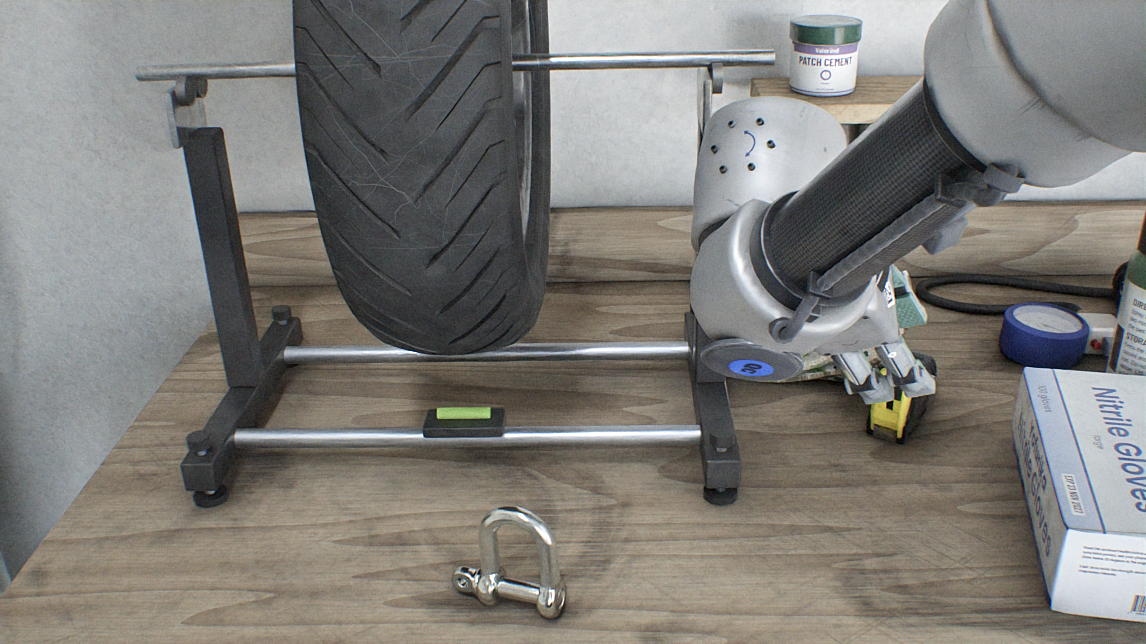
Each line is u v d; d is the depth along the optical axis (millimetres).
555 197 1132
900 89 992
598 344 935
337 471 828
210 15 1056
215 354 1014
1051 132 333
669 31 1055
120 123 1106
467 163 583
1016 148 346
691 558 722
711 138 586
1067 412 755
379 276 628
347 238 612
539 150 909
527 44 884
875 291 653
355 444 812
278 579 710
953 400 903
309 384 956
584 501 785
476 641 653
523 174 867
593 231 1121
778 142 559
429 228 600
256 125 1104
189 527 765
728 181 561
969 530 740
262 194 1137
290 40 1066
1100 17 288
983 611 665
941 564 708
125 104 1097
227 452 798
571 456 840
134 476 826
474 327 684
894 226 420
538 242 857
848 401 906
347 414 907
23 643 655
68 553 738
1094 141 332
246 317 845
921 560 713
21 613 681
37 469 1297
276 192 1136
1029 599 673
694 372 860
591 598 687
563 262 1137
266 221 1123
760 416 888
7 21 1061
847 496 782
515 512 645
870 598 680
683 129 1098
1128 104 297
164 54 1074
